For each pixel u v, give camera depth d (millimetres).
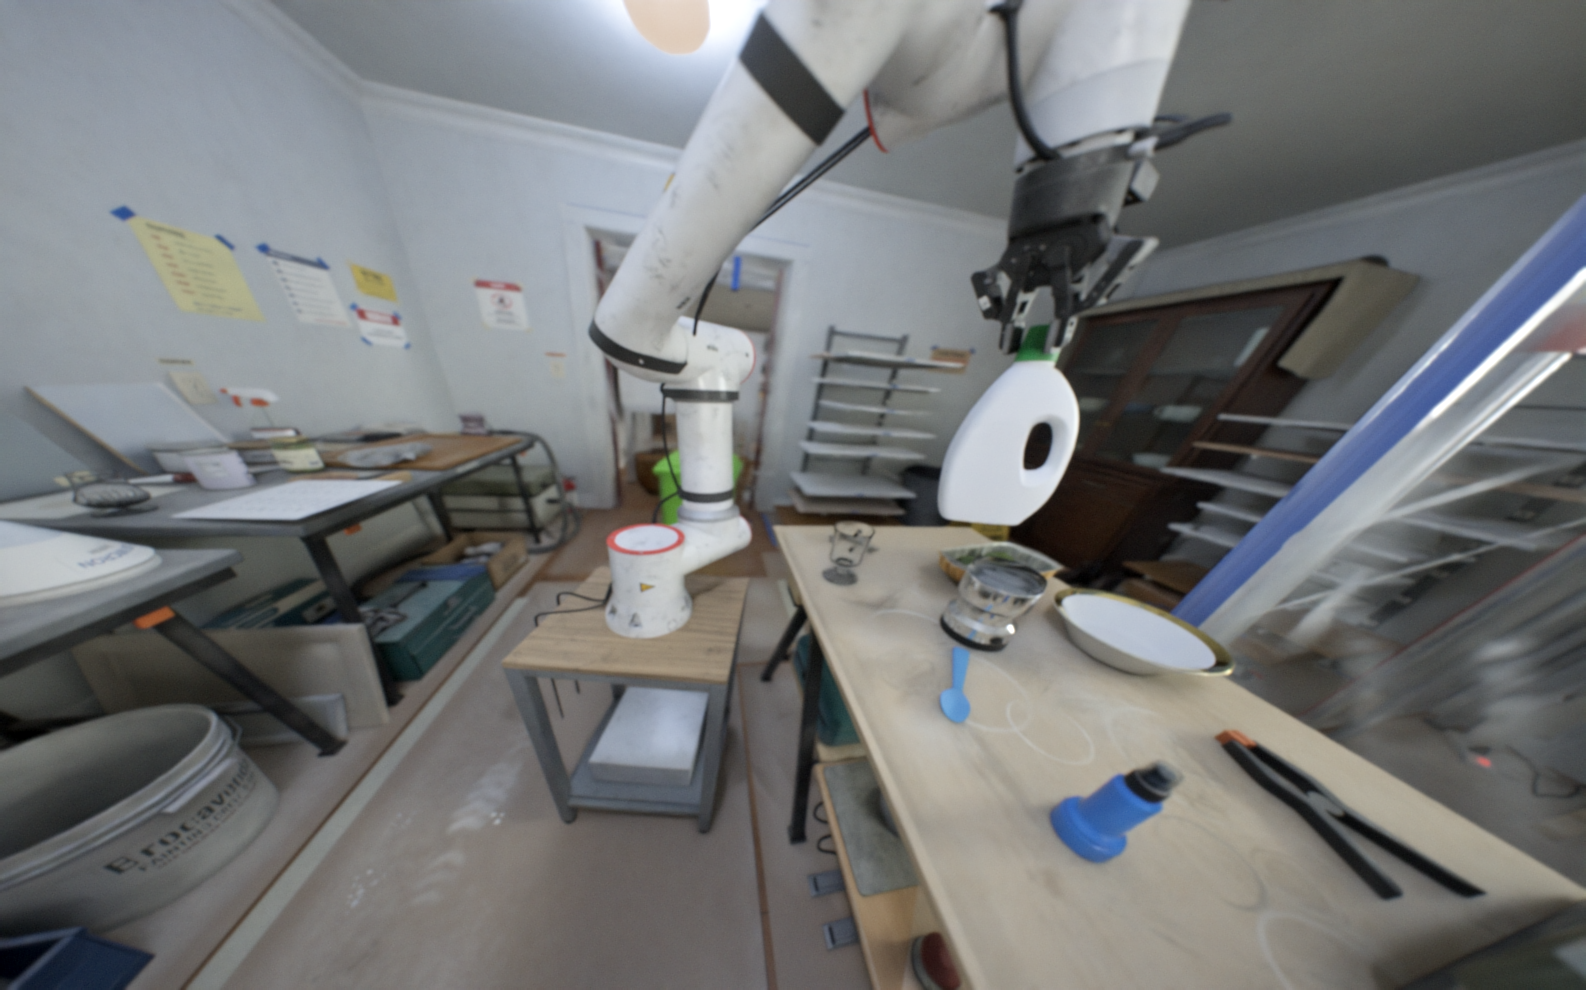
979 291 362
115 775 701
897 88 259
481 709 1055
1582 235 364
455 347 1972
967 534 1025
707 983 618
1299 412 1742
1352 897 302
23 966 530
